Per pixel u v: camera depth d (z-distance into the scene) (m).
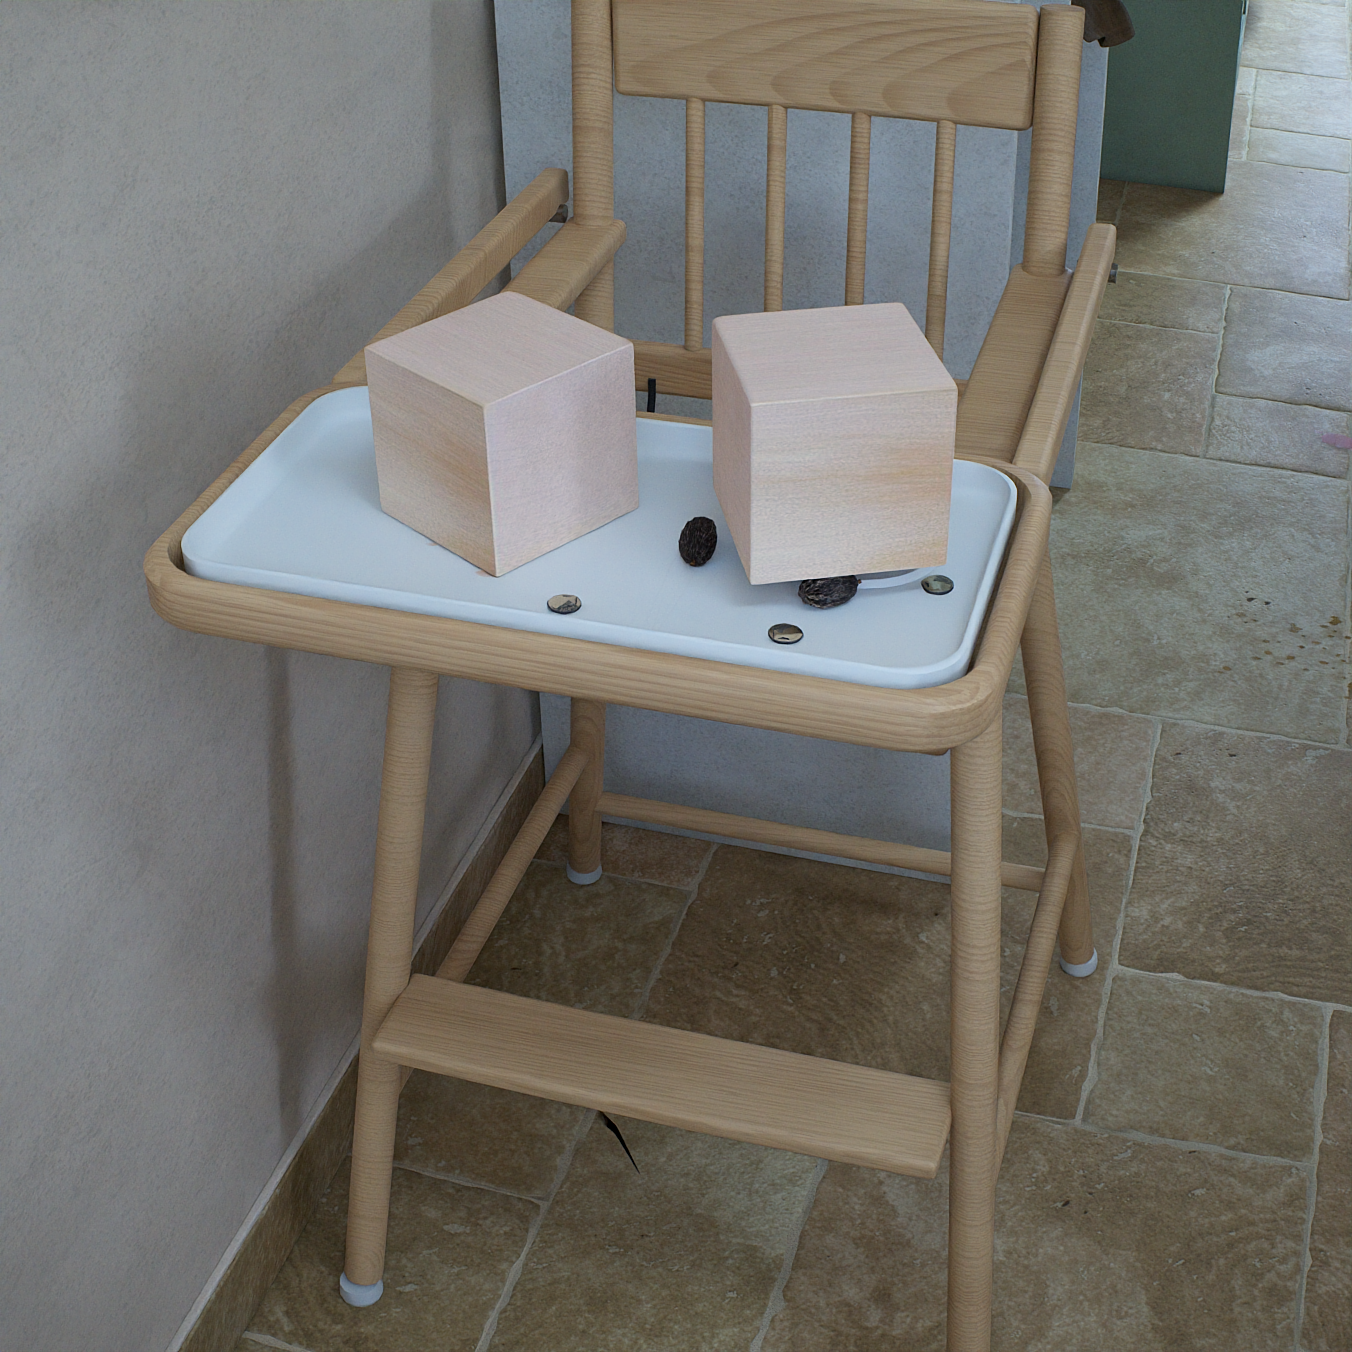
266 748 1.431
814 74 1.324
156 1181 1.356
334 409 1.138
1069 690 2.198
